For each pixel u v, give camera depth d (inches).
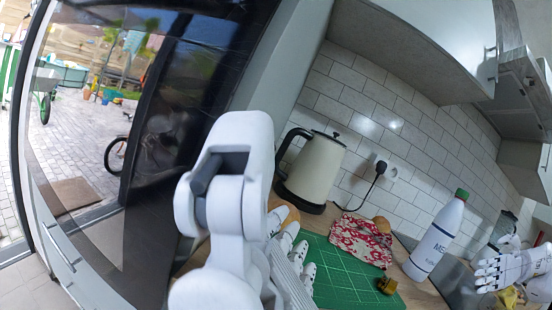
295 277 2.55
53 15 7.22
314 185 20.35
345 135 27.56
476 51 11.21
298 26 7.83
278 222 5.81
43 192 8.76
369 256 14.67
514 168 15.61
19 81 10.40
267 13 4.66
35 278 12.46
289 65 10.35
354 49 24.99
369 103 26.36
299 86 22.22
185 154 5.51
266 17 4.68
